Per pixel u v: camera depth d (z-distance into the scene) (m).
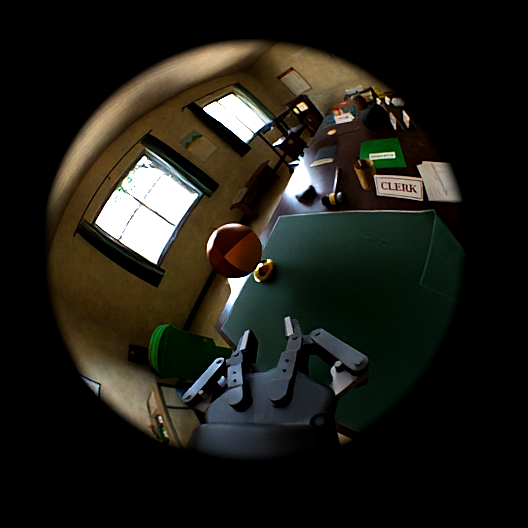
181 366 0.951
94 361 0.711
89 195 1.175
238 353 0.117
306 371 0.088
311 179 0.755
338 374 0.061
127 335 1.661
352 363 0.057
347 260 0.407
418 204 0.268
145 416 0.564
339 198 0.496
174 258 2.182
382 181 0.356
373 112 0.426
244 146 2.509
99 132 0.759
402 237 0.292
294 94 2.716
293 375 0.068
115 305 1.577
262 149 2.956
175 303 2.220
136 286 1.818
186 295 2.333
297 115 2.617
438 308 0.139
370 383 0.177
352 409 0.157
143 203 1.851
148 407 0.654
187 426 0.739
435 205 0.211
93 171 1.123
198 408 0.063
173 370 0.876
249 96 2.377
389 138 0.430
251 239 0.490
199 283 2.463
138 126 1.394
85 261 1.245
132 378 0.989
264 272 0.597
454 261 0.131
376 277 0.315
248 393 0.068
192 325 2.327
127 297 1.719
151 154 1.751
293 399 0.053
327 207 0.573
